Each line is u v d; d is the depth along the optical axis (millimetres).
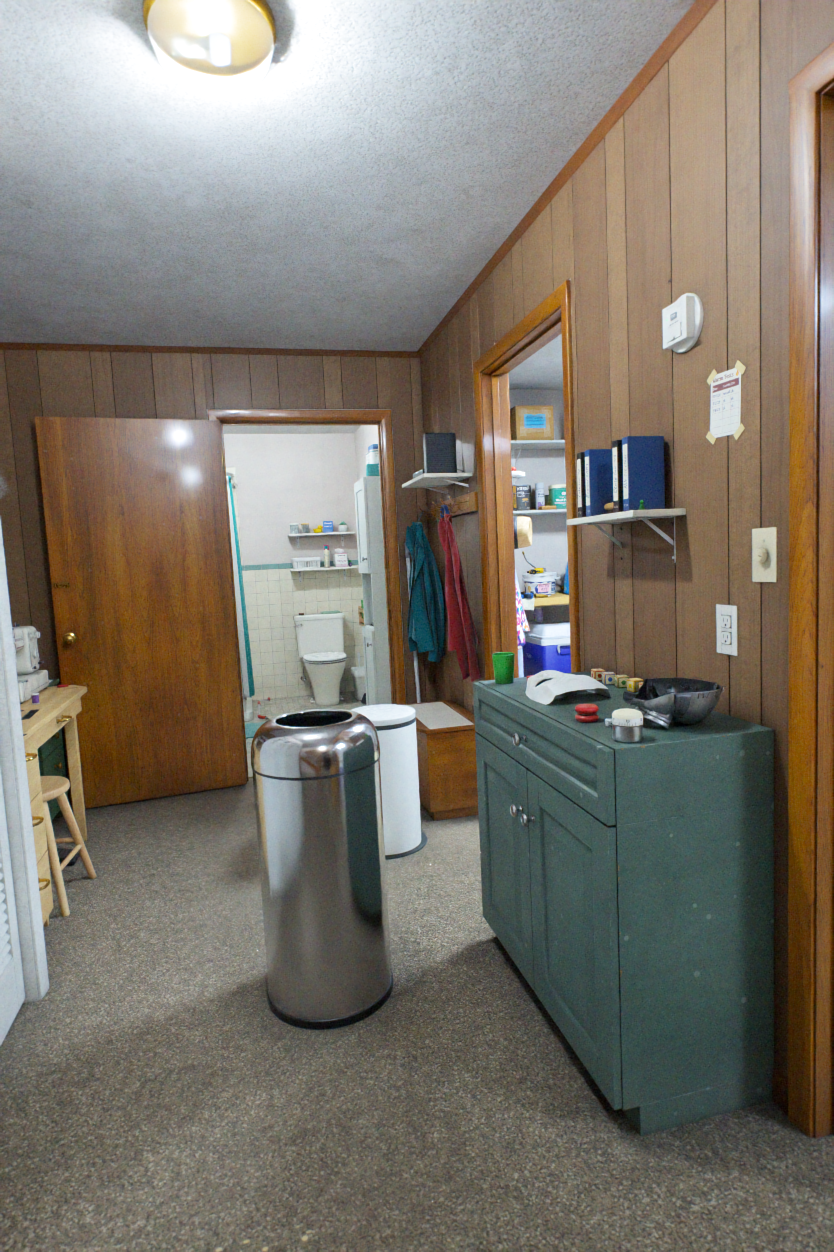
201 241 2526
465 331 3221
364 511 4581
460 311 3271
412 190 2247
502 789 1995
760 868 1489
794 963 1447
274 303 3160
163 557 3706
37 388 3574
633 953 1430
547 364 4417
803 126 1279
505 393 3096
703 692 1462
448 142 1996
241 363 3801
